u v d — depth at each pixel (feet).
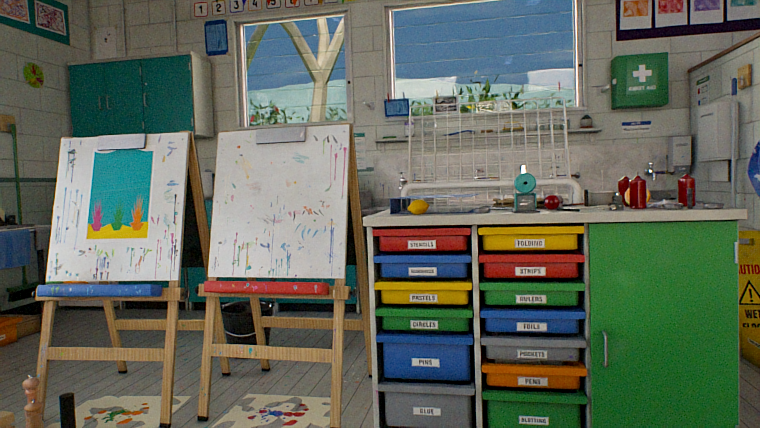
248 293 7.001
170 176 7.357
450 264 5.549
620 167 12.945
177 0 15.054
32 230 10.995
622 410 5.194
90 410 7.412
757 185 8.672
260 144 7.424
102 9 15.539
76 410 7.424
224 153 7.544
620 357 5.173
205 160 15.121
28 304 13.271
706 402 5.040
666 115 12.689
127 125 14.306
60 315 13.327
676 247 5.026
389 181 14.093
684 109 12.606
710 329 5.002
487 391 5.498
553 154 7.235
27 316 11.758
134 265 7.198
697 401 5.055
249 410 7.230
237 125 14.848
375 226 5.832
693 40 12.497
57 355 7.152
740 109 10.127
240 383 8.246
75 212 7.479
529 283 5.325
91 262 7.302
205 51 14.960
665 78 12.166
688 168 12.316
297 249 7.004
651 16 12.644
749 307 8.864
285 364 9.059
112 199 7.427
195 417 7.066
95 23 15.607
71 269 7.329
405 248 5.636
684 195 5.465
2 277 12.602
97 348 7.084
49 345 7.221
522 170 5.611
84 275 7.283
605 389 5.215
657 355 5.106
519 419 5.484
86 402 7.700
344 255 6.827
